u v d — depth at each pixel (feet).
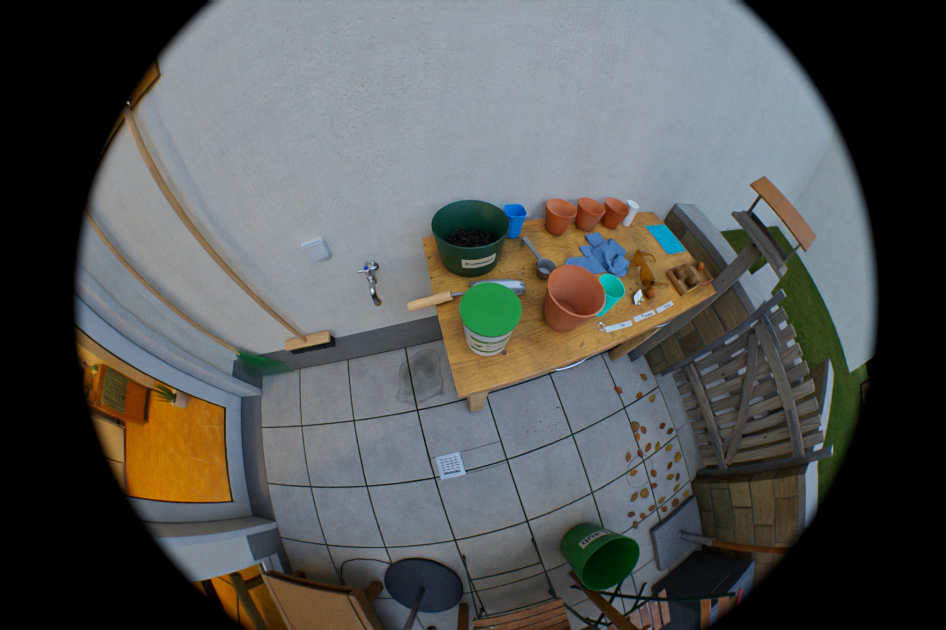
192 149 0.682
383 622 1.297
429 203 2.177
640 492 2.961
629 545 1.832
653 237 2.634
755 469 1.430
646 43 0.901
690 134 1.819
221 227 1.381
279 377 4.094
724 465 2.208
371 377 4.315
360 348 4.228
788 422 1.070
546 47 1.070
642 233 2.655
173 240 1.071
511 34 0.966
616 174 2.349
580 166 2.182
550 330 1.888
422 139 1.610
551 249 2.379
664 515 2.526
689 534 1.809
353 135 1.383
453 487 3.284
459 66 1.153
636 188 2.605
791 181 2.890
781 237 5.828
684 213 2.888
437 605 1.728
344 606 1.050
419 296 3.406
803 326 2.682
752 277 2.198
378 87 1.135
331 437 3.579
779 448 1.099
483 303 1.487
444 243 1.809
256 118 0.884
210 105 0.545
